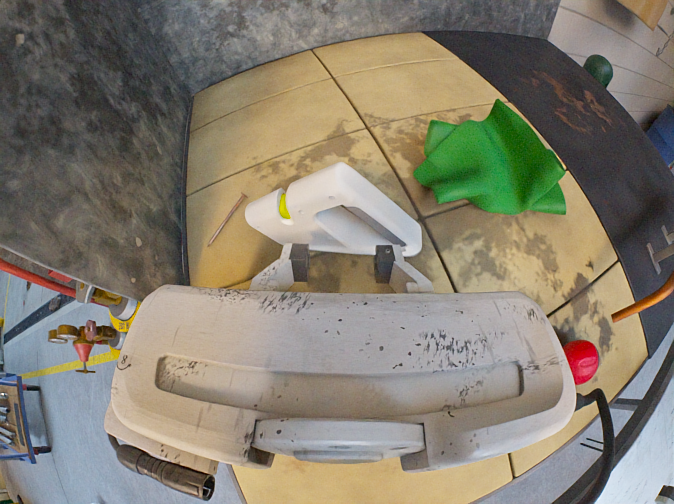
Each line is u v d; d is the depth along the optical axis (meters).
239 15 0.262
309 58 0.343
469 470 0.135
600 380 0.132
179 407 0.067
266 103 0.307
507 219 0.202
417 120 0.258
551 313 0.173
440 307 0.101
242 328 0.095
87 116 0.122
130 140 0.183
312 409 0.073
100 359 1.095
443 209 0.215
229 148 0.283
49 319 1.282
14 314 1.433
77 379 1.063
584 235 0.183
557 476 0.572
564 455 0.608
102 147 0.142
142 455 0.060
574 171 0.209
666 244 0.147
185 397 0.071
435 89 0.279
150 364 0.079
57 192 0.095
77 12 0.077
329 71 0.320
